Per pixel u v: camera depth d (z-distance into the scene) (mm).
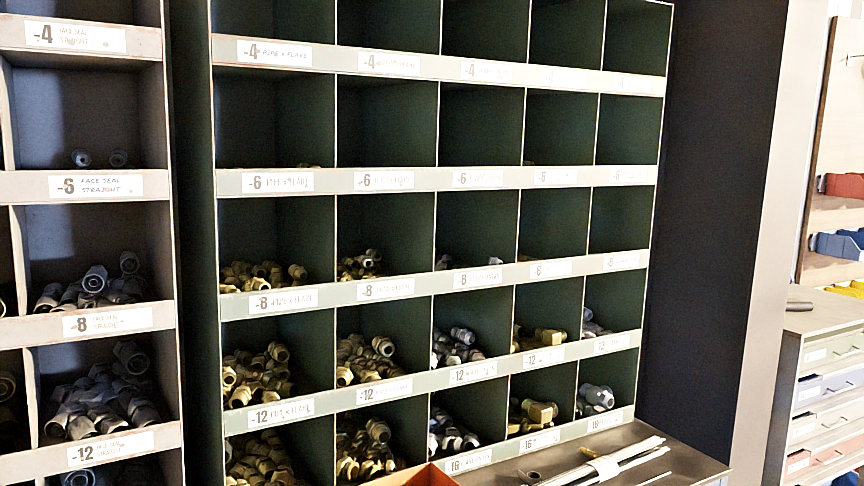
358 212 1269
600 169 1182
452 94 1260
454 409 1337
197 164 914
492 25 1131
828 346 1672
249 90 1118
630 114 1310
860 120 2159
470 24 1190
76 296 885
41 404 976
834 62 2016
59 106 977
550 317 1311
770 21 1429
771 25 1428
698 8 1585
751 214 1501
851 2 2083
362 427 1226
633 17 1286
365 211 1247
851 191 2028
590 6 1155
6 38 690
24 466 773
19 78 944
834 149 2107
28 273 939
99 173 759
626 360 1366
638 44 1280
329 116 919
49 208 994
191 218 988
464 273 1063
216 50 802
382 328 1216
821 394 1699
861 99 2138
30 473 778
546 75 1077
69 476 970
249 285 925
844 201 2199
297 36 1013
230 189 841
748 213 1507
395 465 1110
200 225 927
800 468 1711
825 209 2144
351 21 1191
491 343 1203
